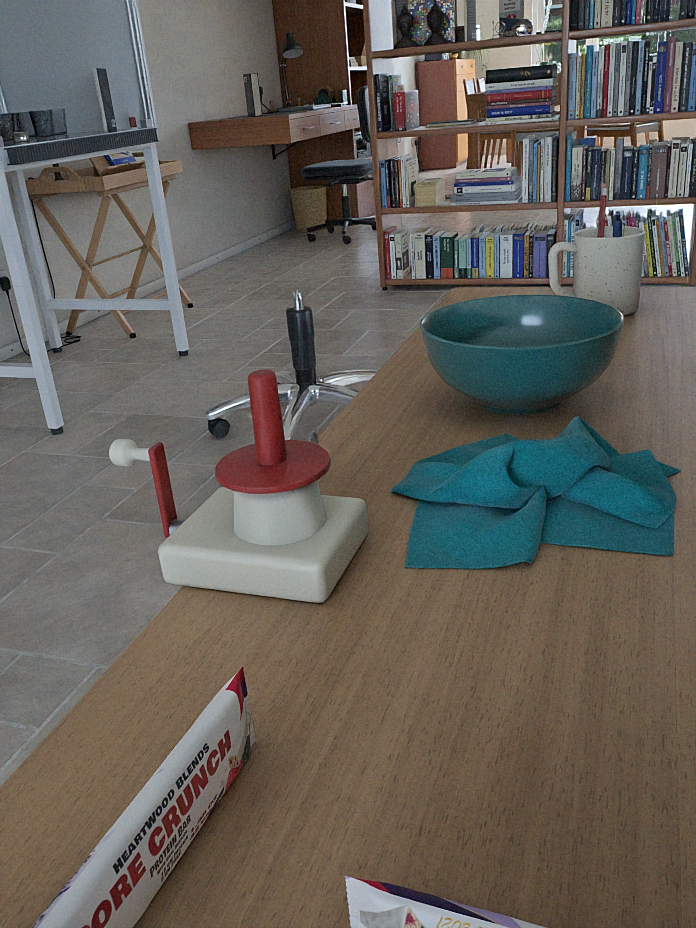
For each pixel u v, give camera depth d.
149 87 2.855
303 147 5.816
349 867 0.326
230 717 0.357
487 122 3.509
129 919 0.299
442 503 0.596
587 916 0.299
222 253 5.049
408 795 0.357
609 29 3.219
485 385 0.701
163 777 0.320
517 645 0.444
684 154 3.323
